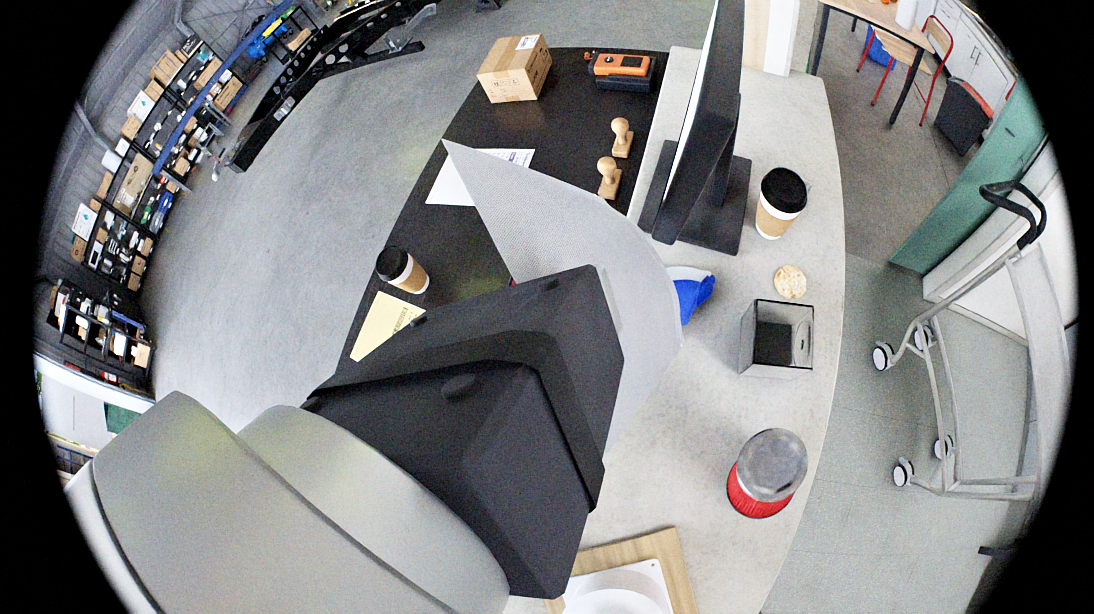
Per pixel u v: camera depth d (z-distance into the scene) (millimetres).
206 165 4063
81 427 2020
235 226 2765
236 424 1962
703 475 422
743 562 367
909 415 1063
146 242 3825
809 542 1048
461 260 706
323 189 2395
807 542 1051
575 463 67
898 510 939
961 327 1053
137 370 2717
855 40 1731
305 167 2611
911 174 1351
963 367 997
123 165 3027
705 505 409
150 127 3389
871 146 1469
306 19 5625
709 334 477
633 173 676
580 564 412
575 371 78
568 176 708
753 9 465
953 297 712
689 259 515
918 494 920
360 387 77
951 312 1097
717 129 225
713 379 458
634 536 418
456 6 2993
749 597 345
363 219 2136
